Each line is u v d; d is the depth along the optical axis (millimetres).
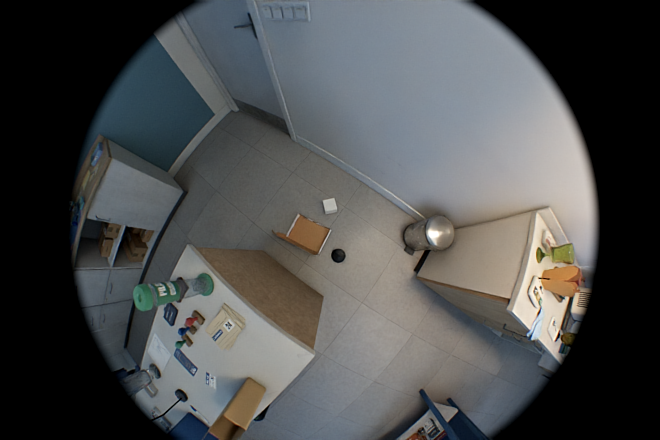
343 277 1228
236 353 451
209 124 1394
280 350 460
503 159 412
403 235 1272
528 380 918
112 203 596
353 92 619
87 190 405
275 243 1265
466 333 1134
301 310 738
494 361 1050
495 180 508
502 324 603
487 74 238
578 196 213
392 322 1168
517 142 321
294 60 578
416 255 1260
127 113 561
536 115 209
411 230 1148
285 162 1385
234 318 464
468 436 556
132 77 421
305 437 920
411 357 1109
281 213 1306
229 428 268
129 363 843
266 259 1108
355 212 1314
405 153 780
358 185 1354
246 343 460
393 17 244
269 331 471
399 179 1014
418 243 1063
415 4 179
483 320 842
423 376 1068
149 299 236
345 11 278
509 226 541
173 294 317
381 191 1290
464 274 693
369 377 1079
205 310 474
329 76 595
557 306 328
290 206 1316
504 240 539
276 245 1262
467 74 280
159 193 989
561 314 318
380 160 970
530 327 322
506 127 318
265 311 532
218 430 237
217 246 1252
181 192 1216
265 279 793
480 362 1062
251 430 907
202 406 382
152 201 953
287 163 1383
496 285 470
